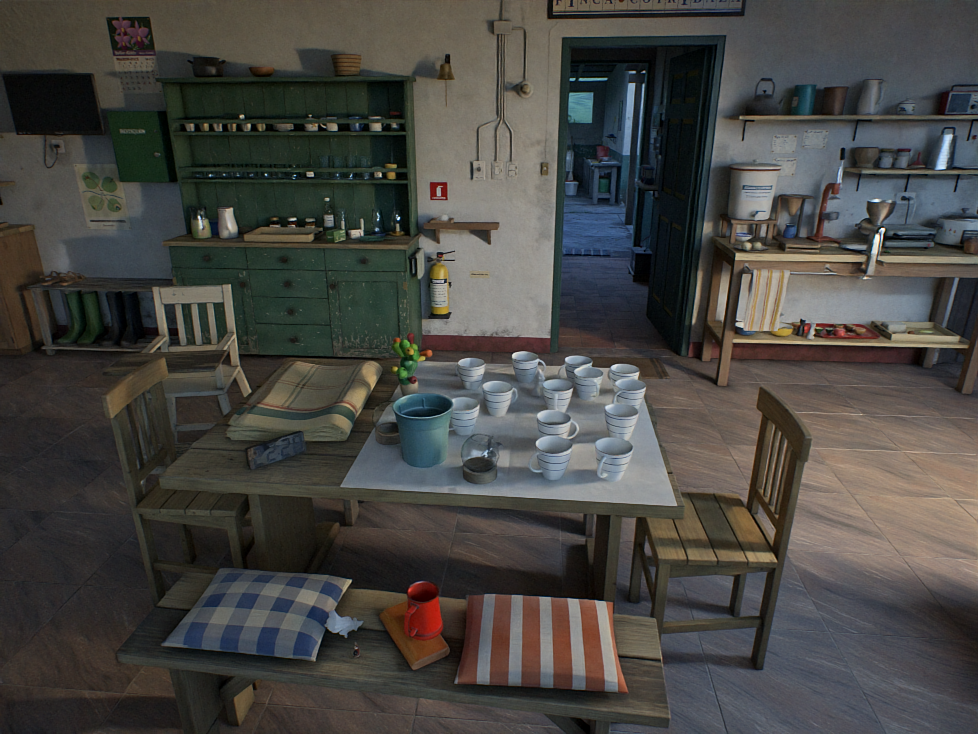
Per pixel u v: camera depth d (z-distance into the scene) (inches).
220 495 86.26
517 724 73.99
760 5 152.73
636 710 55.00
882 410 151.77
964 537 106.25
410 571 98.71
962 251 152.21
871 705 76.16
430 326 189.10
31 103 171.34
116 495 118.67
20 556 102.31
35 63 172.42
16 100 171.41
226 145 175.14
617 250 330.72
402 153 171.74
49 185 184.16
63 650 84.32
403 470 67.54
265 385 83.46
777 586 76.27
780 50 155.69
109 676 80.39
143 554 88.10
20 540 106.18
